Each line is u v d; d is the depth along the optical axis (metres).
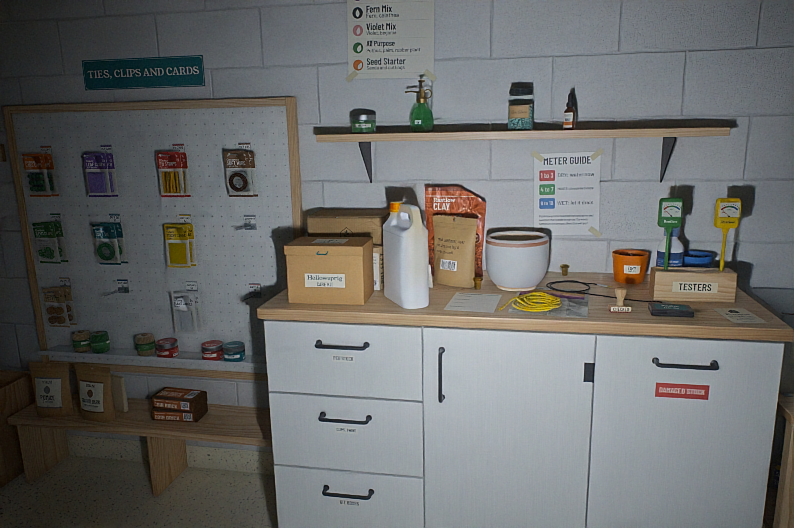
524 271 1.842
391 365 1.735
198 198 2.330
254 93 2.226
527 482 1.732
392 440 1.785
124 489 2.474
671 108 1.972
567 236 2.123
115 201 2.401
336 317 1.730
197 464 2.623
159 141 2.311
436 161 2.153
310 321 1.770
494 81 2.058
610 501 1.697
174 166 2.241
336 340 1.751
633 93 1.984
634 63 1.965
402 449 1.786
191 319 2.359
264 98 2.188
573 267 2.142
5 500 2.415
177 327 2.380
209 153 2.282
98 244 2.380
